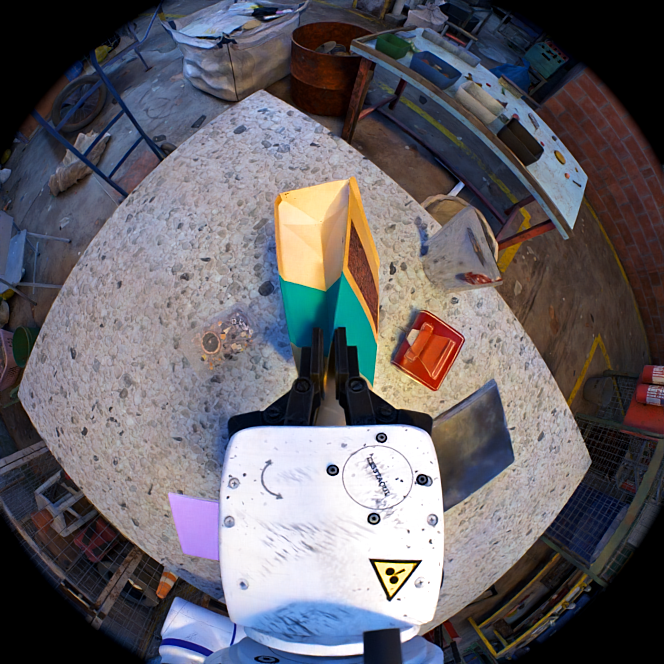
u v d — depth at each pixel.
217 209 0.580
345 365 0.158
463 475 0.636
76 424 0.532
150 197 0.558
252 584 0.072
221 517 0.094
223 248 0.583
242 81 1.229
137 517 0.551
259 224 0.592
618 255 1.892
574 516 1.200
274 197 0.595
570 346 1.739
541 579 1.533
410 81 0.786
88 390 0.540
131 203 0.552
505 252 1.649
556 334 1.714
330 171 0.609
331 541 0.085
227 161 0.580
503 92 0.820
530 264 1.680
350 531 0.088
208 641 0.307
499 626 1.405
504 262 1.648
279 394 0.599
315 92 1.269
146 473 0.559
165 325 0.569
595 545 0.873
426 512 0.094
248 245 0.590
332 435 0.123
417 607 0.064
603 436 1.487
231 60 1.002
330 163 0.609
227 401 0.586
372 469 0.108
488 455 0.645
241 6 0.840
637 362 1.960
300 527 0.089
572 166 0.872
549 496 0.705
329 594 0.069
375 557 0.080
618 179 1.280
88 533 1.027
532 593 1.539
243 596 0.068
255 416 0.146
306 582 0.073
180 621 0.333
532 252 1.682
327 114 1.479
